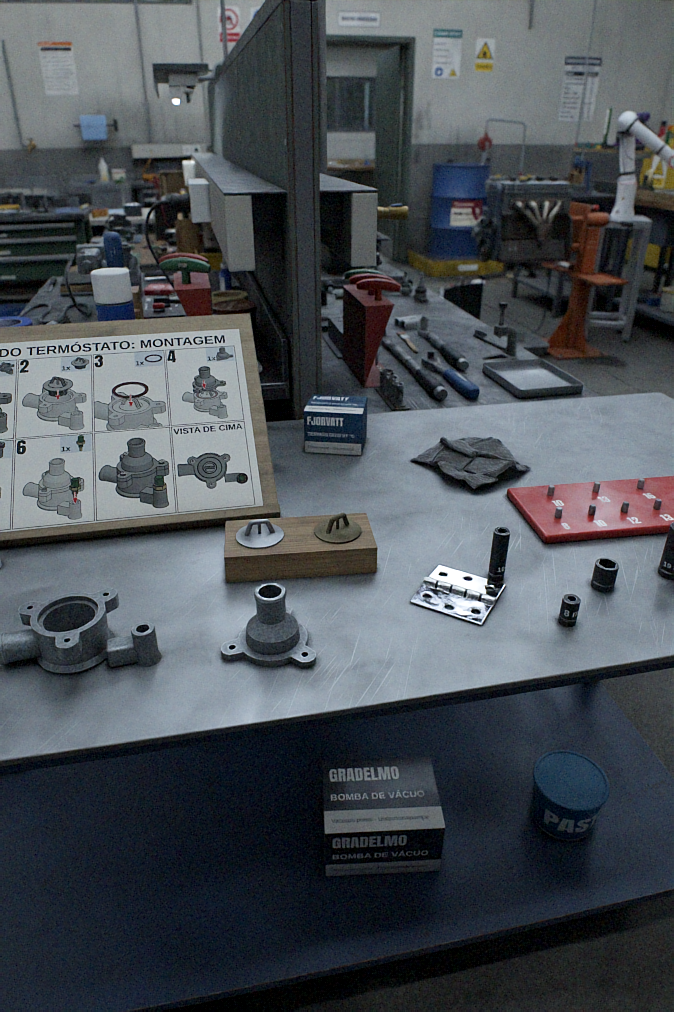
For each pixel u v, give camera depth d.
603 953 1.216
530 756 1.391
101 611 0.644
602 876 1.161
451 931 1.082
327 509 0.906
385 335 1.743
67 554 0.811
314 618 0.705
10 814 1.269
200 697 0.607
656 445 1.089
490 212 4.085
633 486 0.937
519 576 0.770
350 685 0.620
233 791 1.319
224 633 0.684
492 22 6.563
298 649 0.651
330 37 6.351
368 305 1.370
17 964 1.034
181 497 0.875
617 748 1.406
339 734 1.445
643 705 1.754
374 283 1.391
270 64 1.105
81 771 1.358
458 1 6.419
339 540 0.770
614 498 0.907
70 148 6.365
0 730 0.572
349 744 1.421
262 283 1.563
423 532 0.854
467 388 1.377
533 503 0.895
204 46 6.190
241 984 1.013
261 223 1.158
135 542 0.835
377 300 1.407
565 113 7.110
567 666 0.640
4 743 0.559
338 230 1.223
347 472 1.003
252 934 1.079
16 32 5.848
